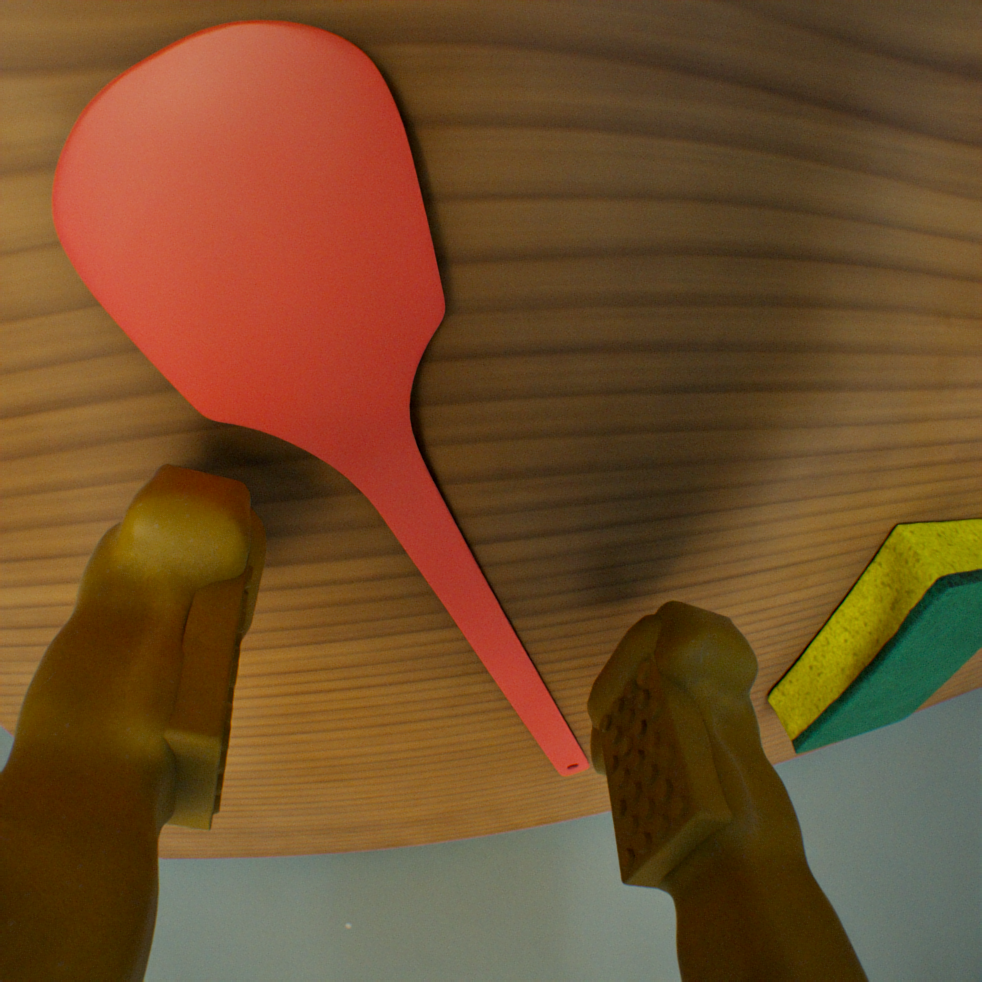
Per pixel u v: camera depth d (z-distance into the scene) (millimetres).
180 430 84
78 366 74
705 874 61
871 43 63
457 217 73
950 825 226
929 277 89
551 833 238
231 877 214
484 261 77
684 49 62
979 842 219
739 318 89
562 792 202
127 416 81
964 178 78
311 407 79
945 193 79
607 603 130
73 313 69
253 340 72
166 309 67
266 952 191
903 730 267
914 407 110
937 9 62
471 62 60
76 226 58
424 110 63
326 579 110
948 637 137
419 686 138
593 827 240
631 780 78
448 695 143
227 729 52
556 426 97
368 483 93
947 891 205
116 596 60
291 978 185
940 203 80
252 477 92
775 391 100
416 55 59
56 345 72
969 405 113
